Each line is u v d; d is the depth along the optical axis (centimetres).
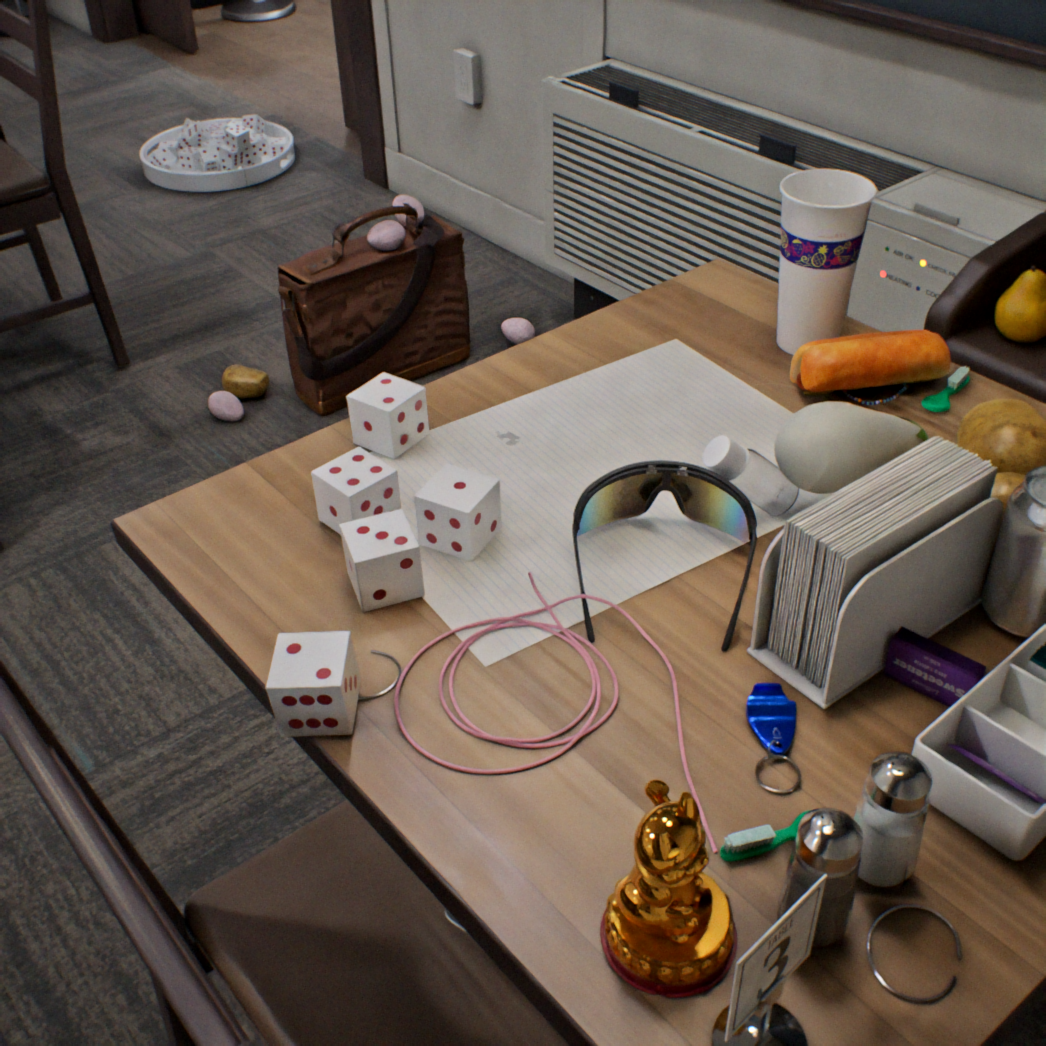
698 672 87.7
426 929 103.4
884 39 204.7
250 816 171.9
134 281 306.1
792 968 63.2
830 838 64.6
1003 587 87.8
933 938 70.3
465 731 83.8
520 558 98.3
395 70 322.9
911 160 209.2
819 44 215.2
